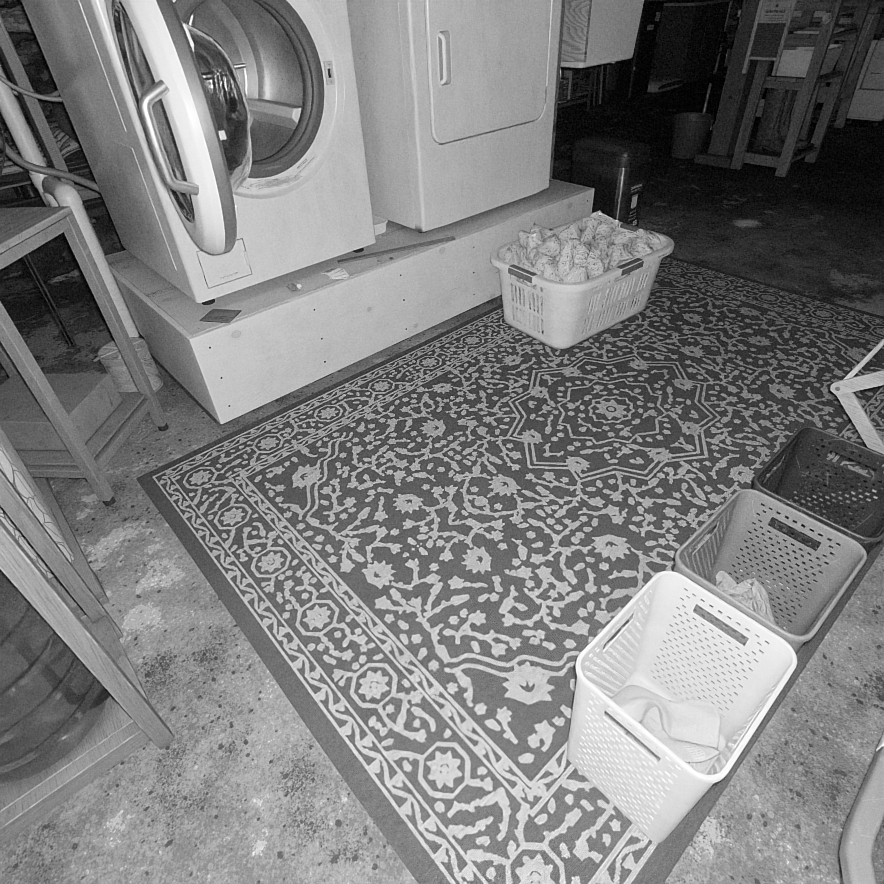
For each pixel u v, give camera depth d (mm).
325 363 1975
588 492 1542
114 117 1497
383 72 1905
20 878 925
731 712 986
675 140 4118
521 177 2345
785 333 2147
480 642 1209
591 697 822
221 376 1729
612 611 1253
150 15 936
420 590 1319
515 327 2246
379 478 1622
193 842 953
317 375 1976
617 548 1389
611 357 2070
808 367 1963
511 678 1145
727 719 1001
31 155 1945
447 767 1021
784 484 1319
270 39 1824
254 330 1733
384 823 958
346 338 1987
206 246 1248
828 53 3385
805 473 1276
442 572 1356
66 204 1802
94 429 1607
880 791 749
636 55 5890
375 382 2011
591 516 1474
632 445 1684
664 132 4831
